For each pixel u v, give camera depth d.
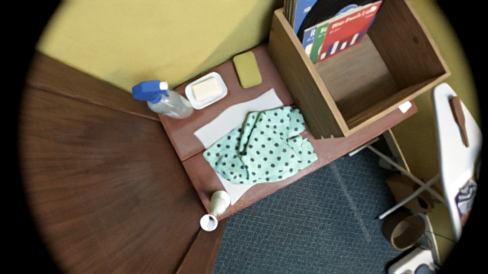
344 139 0.658
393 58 0.609
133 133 0.471
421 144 1.218
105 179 0.308
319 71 0.656
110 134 0.379
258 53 0.668
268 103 0.661
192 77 0.690
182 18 0.401
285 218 1.537
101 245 0.236
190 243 0.463
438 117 0.704
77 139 0.287
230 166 0.624
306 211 1.539
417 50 0.510
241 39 0.608
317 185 1.546
